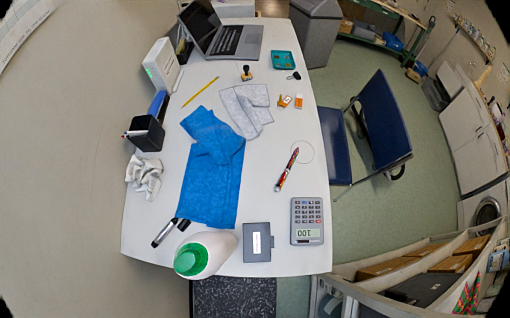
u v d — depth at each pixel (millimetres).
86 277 230
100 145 349
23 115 109
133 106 483
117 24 310
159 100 517
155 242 384
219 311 796
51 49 134
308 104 556
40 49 105
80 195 274
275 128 522
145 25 444
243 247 382
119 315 285
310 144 499
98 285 259
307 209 417
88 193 302
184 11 486
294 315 835
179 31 721
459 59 879
